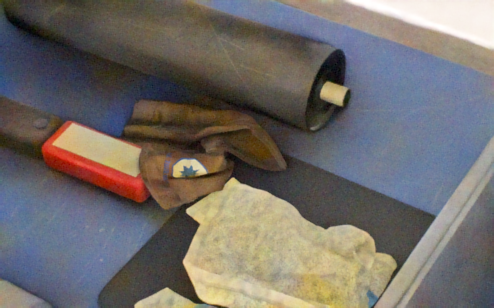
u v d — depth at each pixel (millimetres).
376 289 918
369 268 921
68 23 1143
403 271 642
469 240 699
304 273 881
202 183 1009
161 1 1111
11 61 1189
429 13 187
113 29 1116
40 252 982
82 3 1132
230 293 867
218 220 987
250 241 959
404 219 991
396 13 192
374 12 1401
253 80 1051
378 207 1003
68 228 1002
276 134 1086
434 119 1094
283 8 1242
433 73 1147
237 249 960
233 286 869
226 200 1003
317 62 1031
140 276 953
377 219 992
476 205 687
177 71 1096
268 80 1043
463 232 681
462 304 734
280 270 922
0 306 866
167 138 1069
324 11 1450
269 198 992
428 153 1058
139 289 942
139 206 1020
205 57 1072
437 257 649
